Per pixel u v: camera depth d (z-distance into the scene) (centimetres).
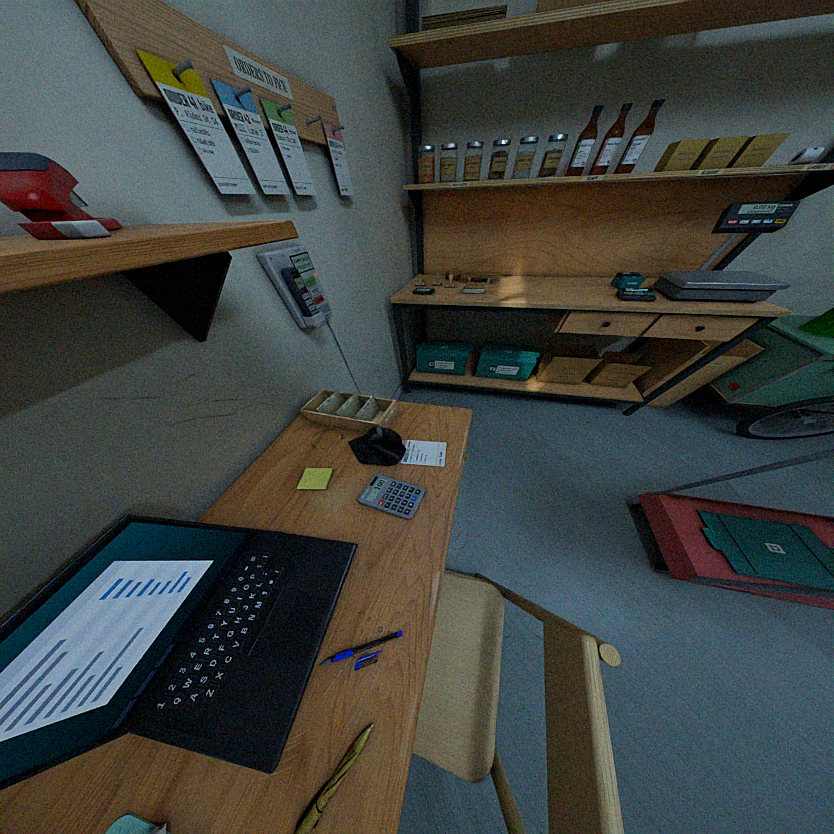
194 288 33.9
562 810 24.8
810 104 81.6
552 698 31.1
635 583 94.7
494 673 50.5
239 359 54.3
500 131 99.2
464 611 58.2
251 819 26.1
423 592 40.8
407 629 37.3
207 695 31.8
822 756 64.9
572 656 29.8
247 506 53.4
